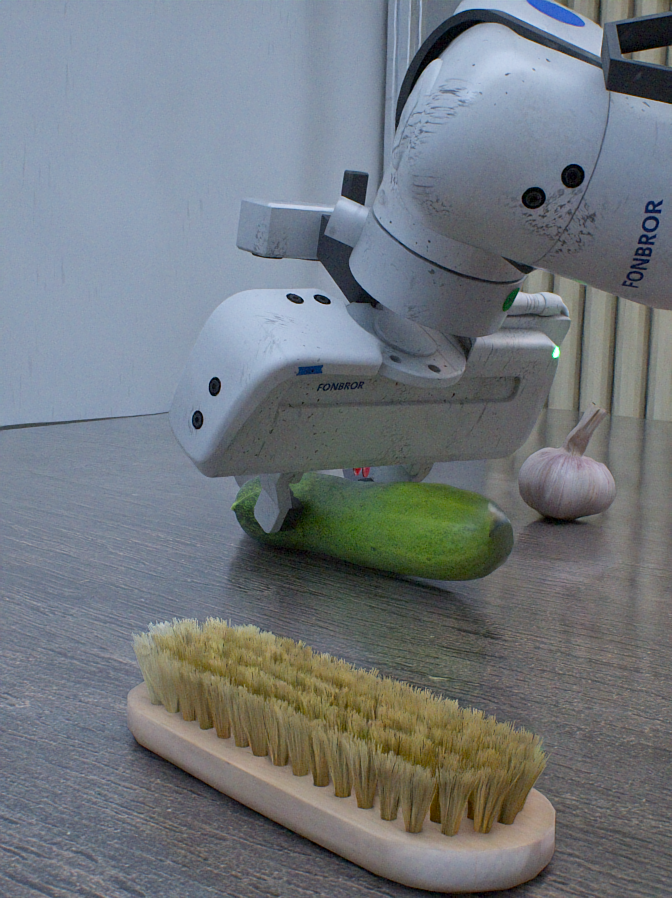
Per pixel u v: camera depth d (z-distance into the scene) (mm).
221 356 567
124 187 1174
